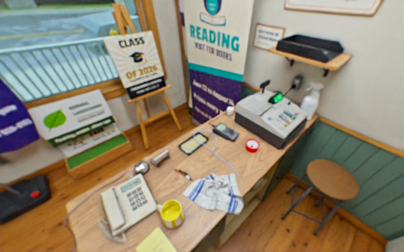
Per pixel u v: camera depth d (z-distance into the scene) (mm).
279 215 1629
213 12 1430
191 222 745
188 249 671
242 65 1459
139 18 1884
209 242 858
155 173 931
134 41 1640
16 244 1459
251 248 1428
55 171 1978
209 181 835
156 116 2161
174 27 2123
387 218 1345
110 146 2077
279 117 1082
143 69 1796
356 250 1438
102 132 2132
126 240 694
